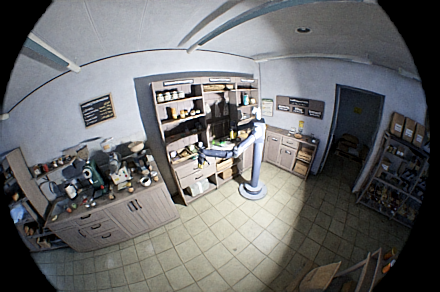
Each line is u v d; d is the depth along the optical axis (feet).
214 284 2.618
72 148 3.097
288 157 7.765
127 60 3.664
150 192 4.181
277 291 1.897
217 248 4.135
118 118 4.290
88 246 2.499
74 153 3.200
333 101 4.928
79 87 2.706
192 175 6.008
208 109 6.840
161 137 5.406
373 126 5.717
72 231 2.013
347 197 4.516
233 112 7.507
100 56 2.645
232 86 6.613
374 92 2.509
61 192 2.630
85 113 3.210
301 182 6.978
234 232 4.812
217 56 6.121
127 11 1.231
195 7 1.823
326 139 6.017
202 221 5.536
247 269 3.078
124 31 1.967
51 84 1.622
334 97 4.787
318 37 2.498
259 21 2.518
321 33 2.138
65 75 2.024
